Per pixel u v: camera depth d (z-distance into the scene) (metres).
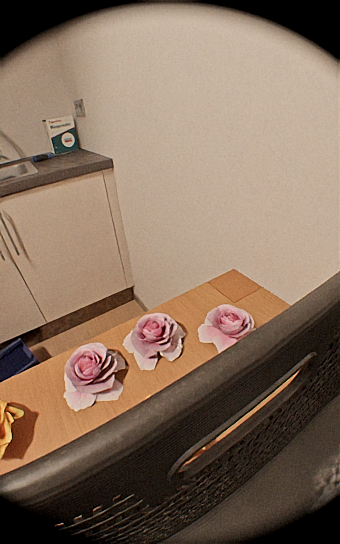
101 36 0.716
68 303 1.320
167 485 0.107
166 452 0.087
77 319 1.457
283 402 0.141
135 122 0.767
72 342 1.381
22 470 0.066
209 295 0.517
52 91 1.228
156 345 0.400
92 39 0.775
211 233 0.658
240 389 0.096
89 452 0.070
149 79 0.614
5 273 1.048
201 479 0.134
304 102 0.328
